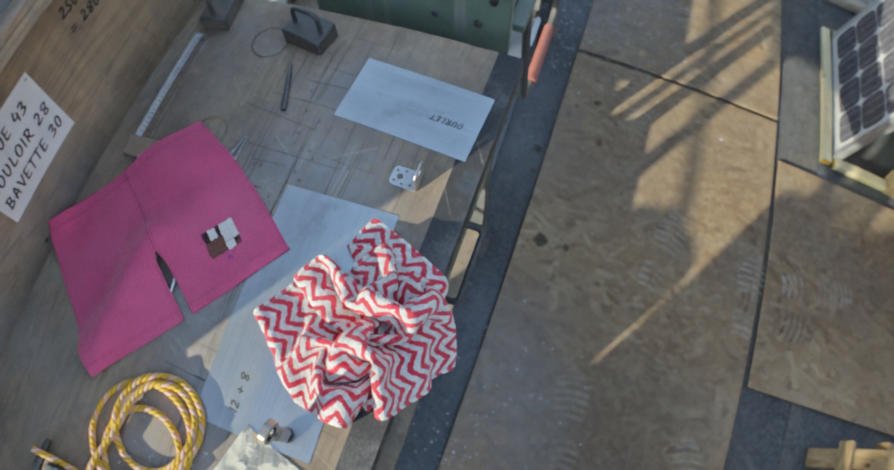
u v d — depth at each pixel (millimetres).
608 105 1935
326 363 794
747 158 1859
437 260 865
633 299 1704
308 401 788
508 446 1575
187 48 1021
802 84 1981
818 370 1608
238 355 824
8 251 793
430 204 896
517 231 1796
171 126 964
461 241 1023
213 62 1009
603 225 1786
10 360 827
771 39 2044
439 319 805
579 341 1668
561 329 1681
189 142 933
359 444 780
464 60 988
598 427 1583
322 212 896
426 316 774
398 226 886
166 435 786
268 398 803
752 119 1913
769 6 2108
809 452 1521
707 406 1590
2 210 756
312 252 875
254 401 801
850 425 1553
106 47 866
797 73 1999
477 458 1567
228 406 799
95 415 787
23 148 761
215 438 785
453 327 830
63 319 849
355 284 825
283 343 815
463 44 1001
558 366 1645
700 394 1602
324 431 787
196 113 971
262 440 688
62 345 834
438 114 950
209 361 823
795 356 1626
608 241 1768
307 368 797
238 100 976
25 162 775
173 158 919
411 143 934
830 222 1773
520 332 1682
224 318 844
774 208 1795
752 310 1680
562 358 1653
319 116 957
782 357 1627
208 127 960
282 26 1031
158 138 957
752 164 1851
